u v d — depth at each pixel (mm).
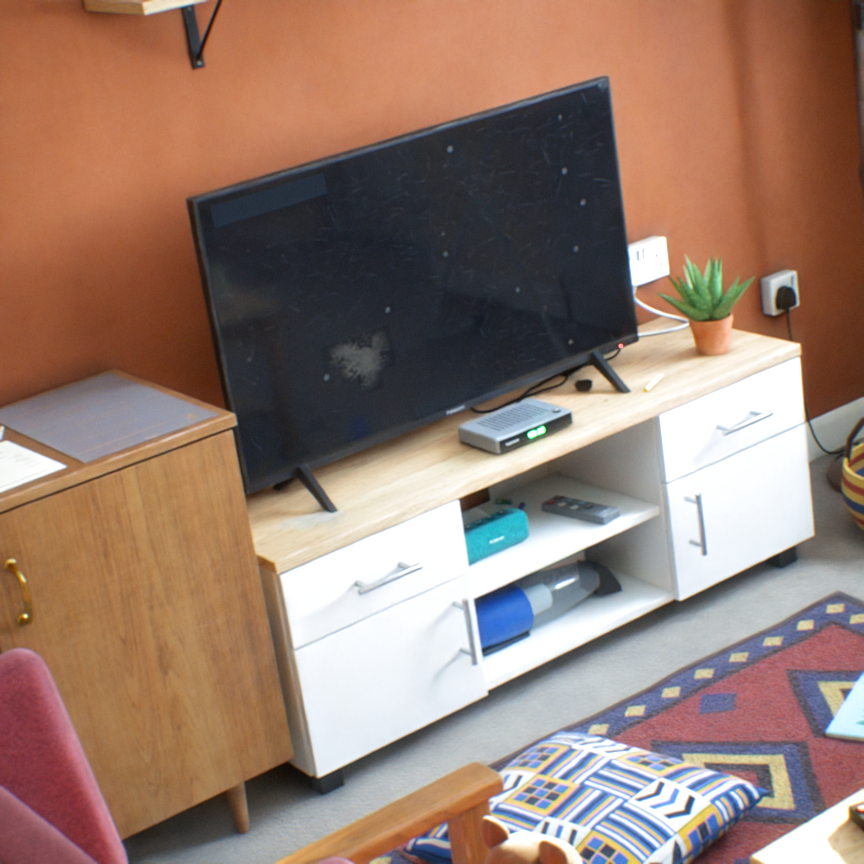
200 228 3472
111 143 3593
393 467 3821
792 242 4681
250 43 3720
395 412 3802
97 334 3652
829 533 4446
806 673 3850
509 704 3916
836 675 3826
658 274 4401
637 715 3783
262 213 3540
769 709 3741
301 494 3758
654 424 3979
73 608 3222
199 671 3391
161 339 3733
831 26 4615
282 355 3624
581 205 3973
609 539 4222
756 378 4096
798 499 4246
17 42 3449
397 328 3765
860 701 3700
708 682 3866
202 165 3712
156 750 3371
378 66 3899
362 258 3686
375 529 3592
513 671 3886
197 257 3501
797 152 4631
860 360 4905
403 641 3682
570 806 3291
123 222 3638
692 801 3288
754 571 4319
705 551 4045
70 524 3188
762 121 4544
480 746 3777
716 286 4112
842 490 4372
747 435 4114
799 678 3835
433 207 3759
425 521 3656
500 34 4058
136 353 3708
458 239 3809
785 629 4023
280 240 3573
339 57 3842
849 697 3720
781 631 4018
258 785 3759
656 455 4000
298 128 3819
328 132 3861
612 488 4155
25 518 3139
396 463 3839
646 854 3177
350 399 3734
